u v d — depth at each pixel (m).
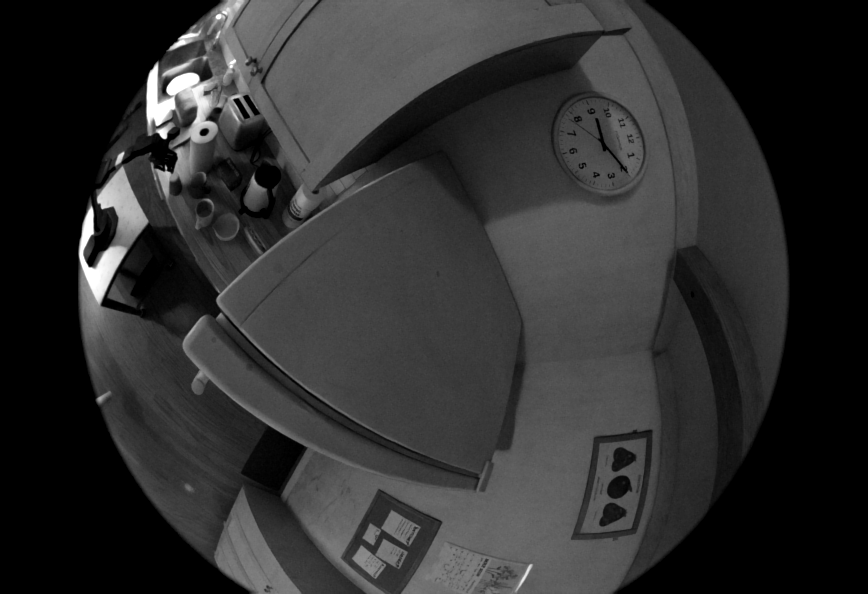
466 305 0.514
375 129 0.330
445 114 0.483
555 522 0.418
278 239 0.821
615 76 0.232
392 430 0.276
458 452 0.393
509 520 0.525
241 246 0.671
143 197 0.420
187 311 0.844
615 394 0.728
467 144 0.562
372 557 0.475
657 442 0.406
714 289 0.226
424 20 0.159
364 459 0.229
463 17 0.144
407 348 0.336
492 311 0.643
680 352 0.481
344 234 0.273
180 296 0.804
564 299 0.796
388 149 0.590
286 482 1.060
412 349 0.344
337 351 0.239
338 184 0.815
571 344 0.945
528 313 0.923
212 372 0.120
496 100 0.438
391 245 0.344
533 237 0.687
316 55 0.224
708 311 0.235
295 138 0.387
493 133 0.511
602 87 0.279
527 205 0.623
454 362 0.436
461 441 0.409
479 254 0.632
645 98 0.222
